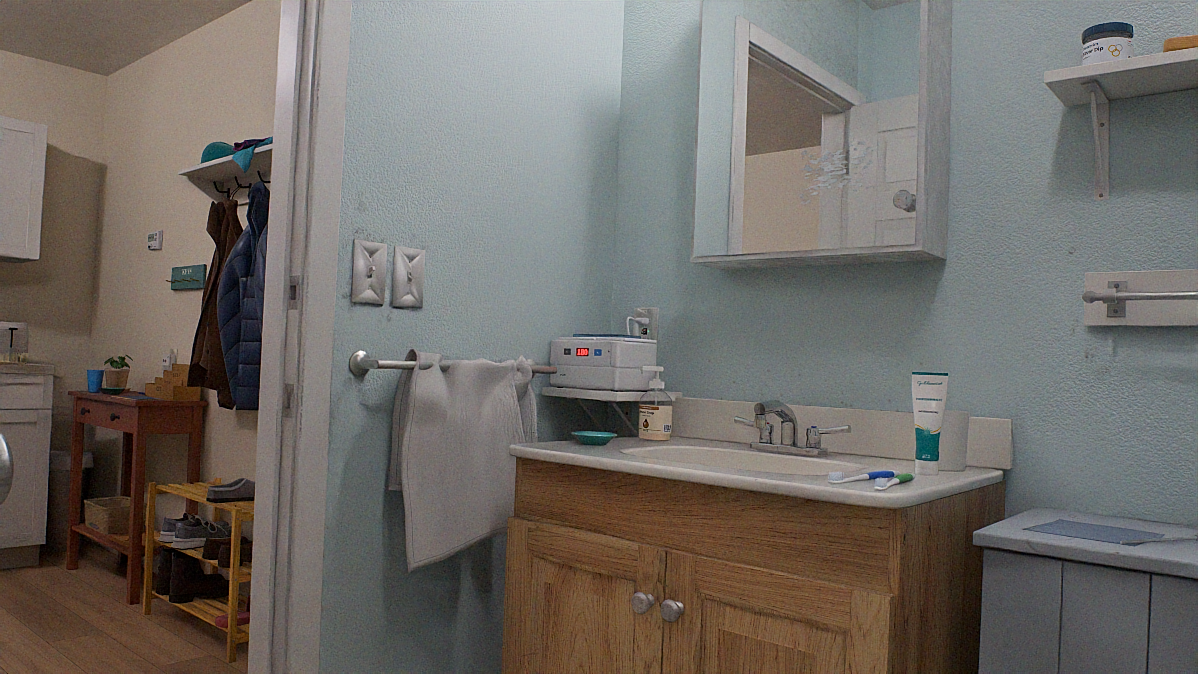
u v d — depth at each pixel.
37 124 3.981
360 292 1.584
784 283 1.833
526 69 1.905
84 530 3.684
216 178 3.428
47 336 4.302
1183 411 1.353
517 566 1.580
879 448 1.649
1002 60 1.559
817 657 1.191
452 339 1.758
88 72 4.422
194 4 3.514
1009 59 1.551
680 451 1.719
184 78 3.849
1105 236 1.438
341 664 1.568
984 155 1.574
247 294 2.982
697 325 1.973
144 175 4.091
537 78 1.931
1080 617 1.131
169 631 3.024
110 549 4.144
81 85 4.398
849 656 1.159
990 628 1.205
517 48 1.883
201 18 3.663
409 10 1.662
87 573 3.728
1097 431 1.433
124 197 4.244
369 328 1.606
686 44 2.029
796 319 1.810
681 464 1.392
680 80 2.036
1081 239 1.462
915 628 1.191
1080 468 1.447
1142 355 1.394
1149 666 1.075
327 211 1.517
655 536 1.404
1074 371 1.460
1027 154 1.525
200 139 3.706
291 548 1.486
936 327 1.618
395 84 1.641
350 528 1.581
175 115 3.891
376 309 1.617
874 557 1.163
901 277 1.667
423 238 1.698
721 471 1.318
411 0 1.665
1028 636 1.171
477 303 1.808
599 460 1.439
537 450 1.537
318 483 1.511
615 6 2.135
